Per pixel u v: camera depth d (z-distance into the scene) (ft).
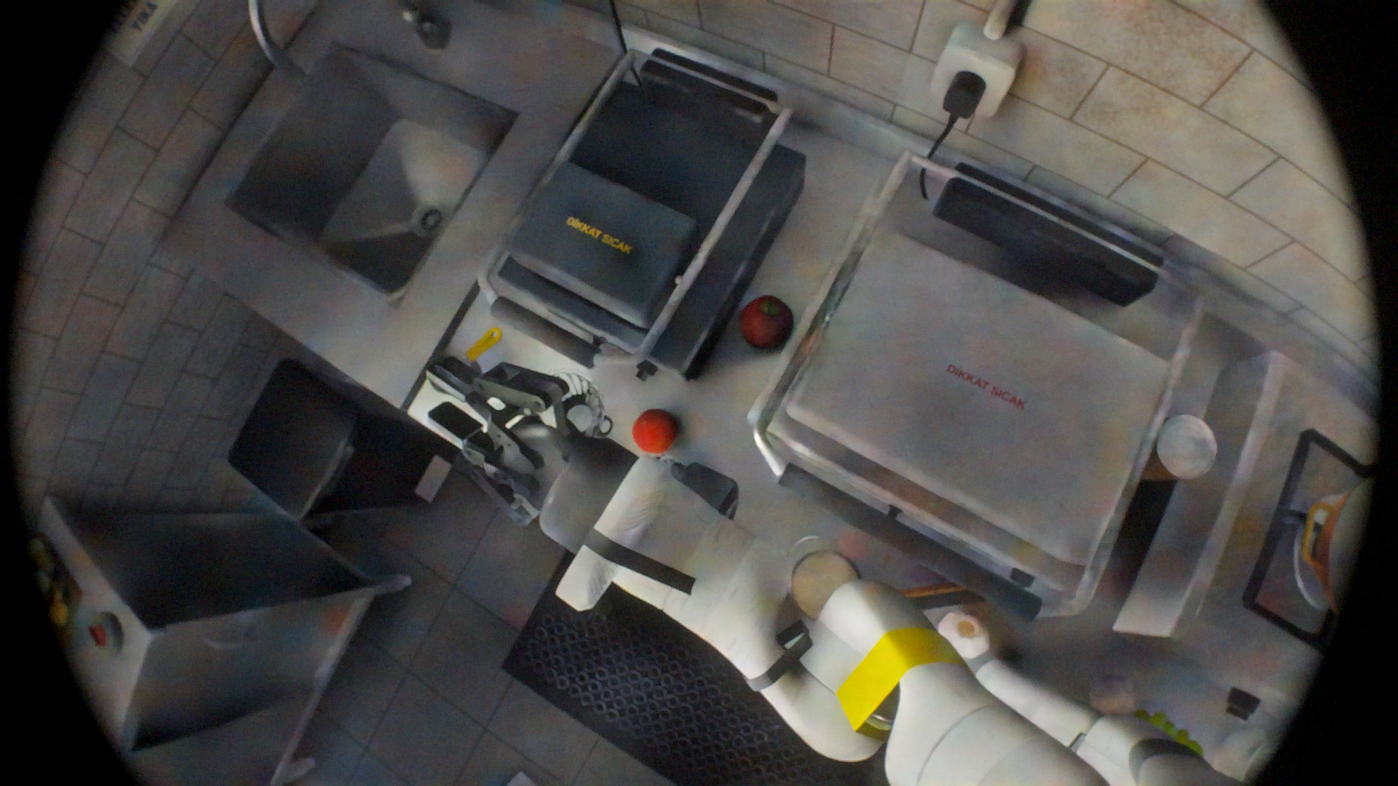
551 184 2.339
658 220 2.249
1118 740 1.376
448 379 1.303
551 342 2.202
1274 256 2.031
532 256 2.292
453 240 3.080
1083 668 2.320
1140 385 1.942
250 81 3.455
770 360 2.739
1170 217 2.219
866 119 2.687
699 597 1.115
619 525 1.027
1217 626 1.872
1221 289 2.332
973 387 2.020
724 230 2.526
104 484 3.688
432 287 3.045
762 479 2.645
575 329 2.896
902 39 2.179
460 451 5.989
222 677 3.898
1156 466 2.151
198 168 3.423
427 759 5.458
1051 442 1.951
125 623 2.954
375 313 3.064
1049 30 1.789
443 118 3.799
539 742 5.360
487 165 3.138
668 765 5.161
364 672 5.699
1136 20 1.572
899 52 2.250
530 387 1.185
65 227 2.775
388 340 3.024
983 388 2.013
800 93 2.755
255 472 4.272
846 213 2.822
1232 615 1.869
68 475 3.376
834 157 2.883
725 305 2.505
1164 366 1.943
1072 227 2.127
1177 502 2.238
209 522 4.511
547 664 5.468
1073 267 2.199
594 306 2.435
